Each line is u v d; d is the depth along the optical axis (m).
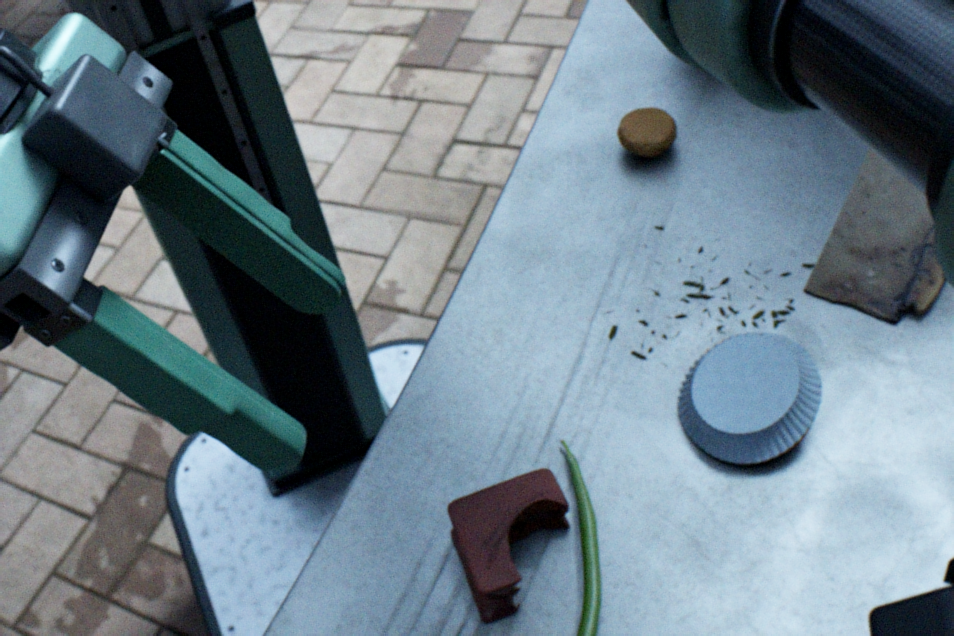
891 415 0.412
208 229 0.400
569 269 0.563
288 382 1.145
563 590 0.419
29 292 0.312
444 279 1.757
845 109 0.233
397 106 2.170
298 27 2.543
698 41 0.286
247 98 0.934
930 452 0.389
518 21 2.251
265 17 2.629
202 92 0.919
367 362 1.159
